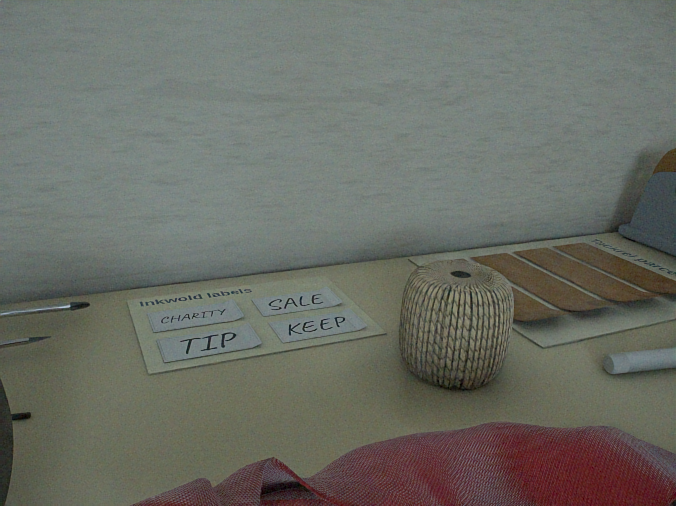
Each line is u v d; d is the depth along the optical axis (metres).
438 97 0.632
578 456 0.268
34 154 0.500
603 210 0.781
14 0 0.460
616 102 0.731
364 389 0.415
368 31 0.579
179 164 0.549
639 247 0.723
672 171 0.702
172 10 0.506
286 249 0.619
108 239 0.545
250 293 0.548
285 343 0.466
